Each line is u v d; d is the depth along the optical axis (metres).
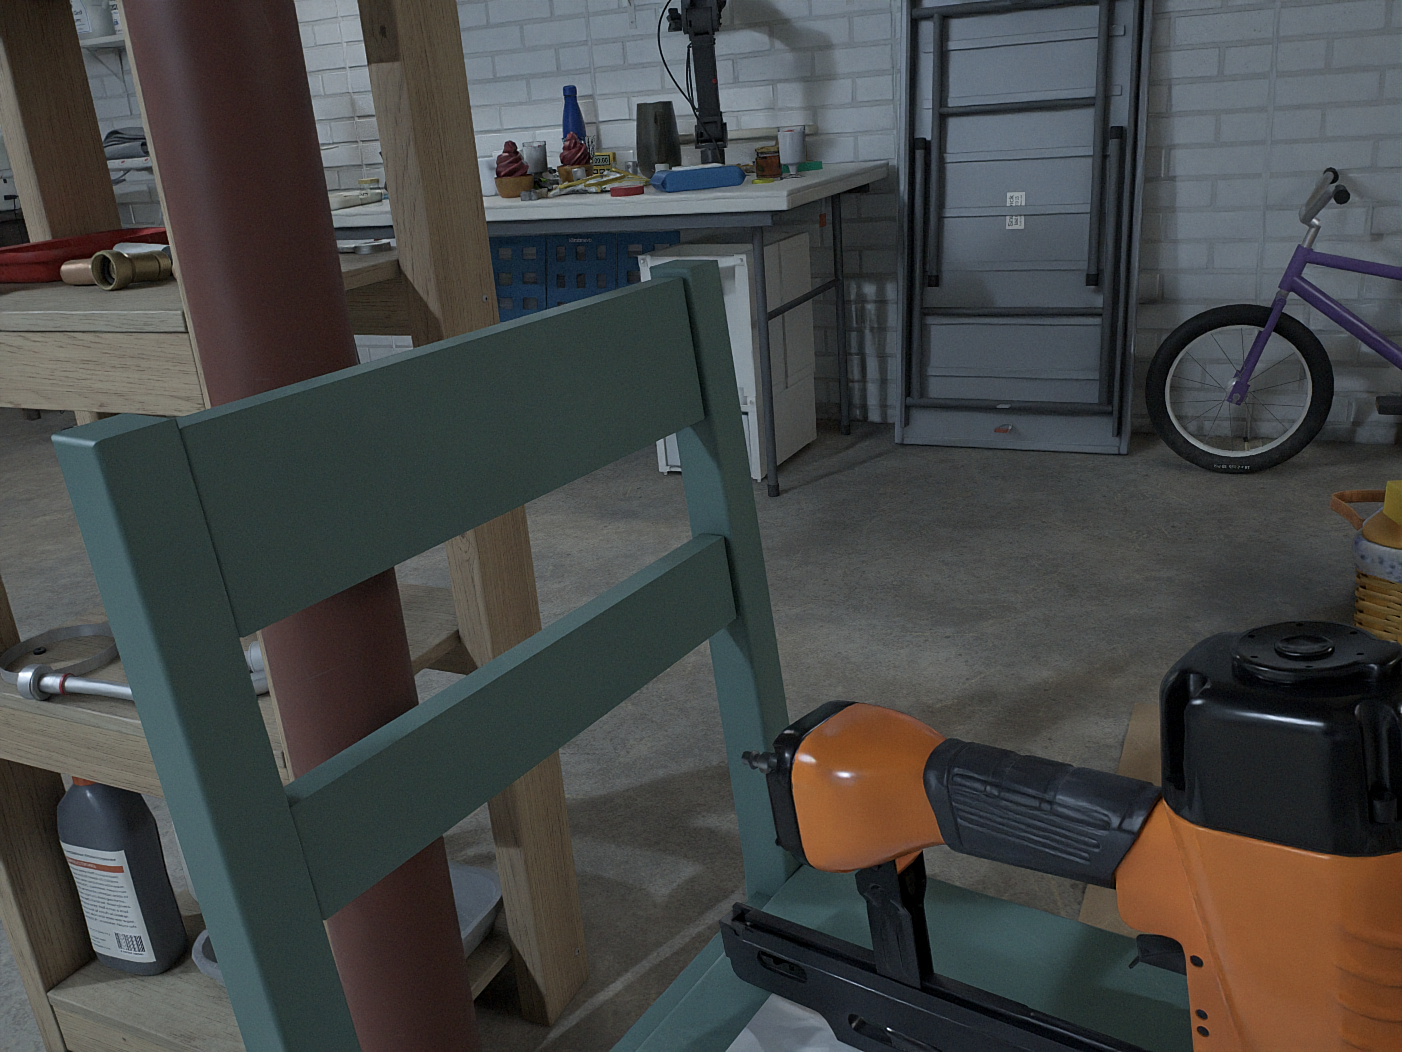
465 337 0.574
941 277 3.158
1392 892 0.404
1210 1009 0.483
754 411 3.016
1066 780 0.511
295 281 0.683
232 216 0.660
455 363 0.558
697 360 0.719
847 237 3.374
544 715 0.618
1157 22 2.868
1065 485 2.875
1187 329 2.773
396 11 0.976
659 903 1.514
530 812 1.252
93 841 1.250
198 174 0.652
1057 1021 0.565
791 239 3.111
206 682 0.453
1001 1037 0.581
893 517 2.764
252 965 0.478
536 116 3.661
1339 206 2.840
